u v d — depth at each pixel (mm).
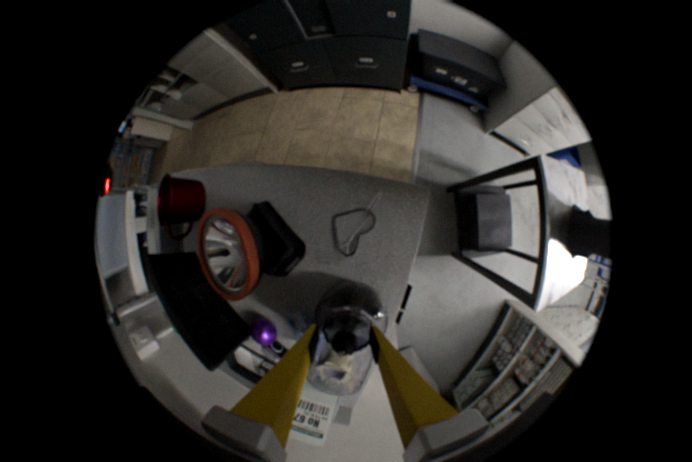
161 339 184
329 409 175
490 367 955
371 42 425
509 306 928
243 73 599
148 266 114
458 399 932
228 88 726
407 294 304
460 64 414
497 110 610
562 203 202
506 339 895
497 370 841
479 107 704
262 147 1095
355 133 997
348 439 162
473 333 1082
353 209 181
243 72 588
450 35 344
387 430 187
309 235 194
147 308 224
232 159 1147
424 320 1122
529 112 348
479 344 1088
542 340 492
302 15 214
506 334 900
